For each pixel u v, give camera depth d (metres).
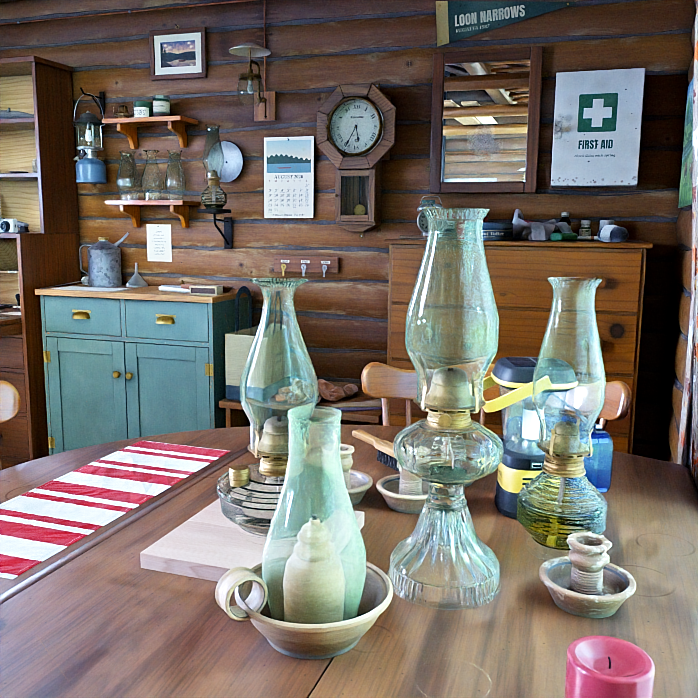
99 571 0.927
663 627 0.810
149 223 3.494
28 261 3.301
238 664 0.734
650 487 1.248
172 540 0.972
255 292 3.363
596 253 2.433
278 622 0.710
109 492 1.196
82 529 1.052
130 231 3.528
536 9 2.803
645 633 0.797
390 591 0.772
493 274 2.551
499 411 2.614
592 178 2.699
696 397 1.337
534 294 2.516
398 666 0.733
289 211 3.234
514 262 2.522
